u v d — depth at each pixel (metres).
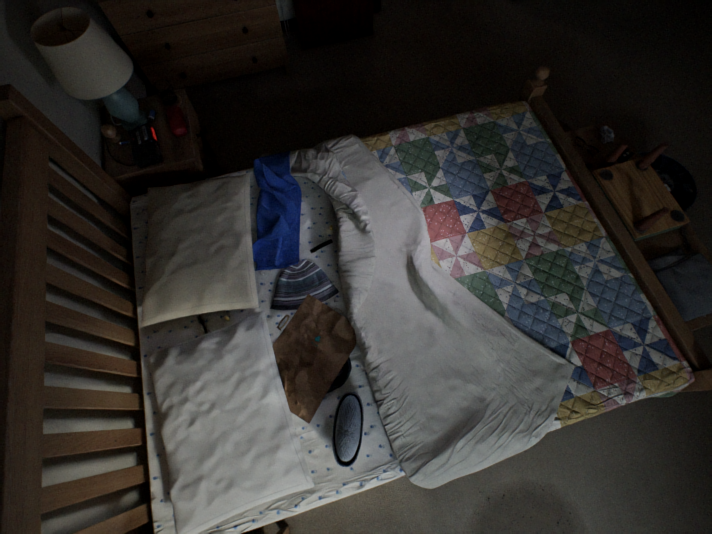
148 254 1.439
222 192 1.528
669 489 1.740
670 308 1.421
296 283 1.494
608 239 1.552
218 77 2.564
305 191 1.662
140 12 2.075
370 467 1.249
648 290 1.462
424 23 2.938
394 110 2.609
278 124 2.571
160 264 1.406
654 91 2.654
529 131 1.766
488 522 1.697
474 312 1.413
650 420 1.851
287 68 2.692
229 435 1.177
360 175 1.670
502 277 1.494
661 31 2.881
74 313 1.175
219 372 1.250
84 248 1.420
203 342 1.308
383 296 1.458
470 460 1.245
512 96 2.648
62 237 1.218
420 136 1.757
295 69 2.764
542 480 1.758
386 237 1.553
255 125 2.570
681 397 1.889
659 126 2.536
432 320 1.419
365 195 1.631
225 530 1.186
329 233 1.566
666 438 1.820
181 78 2.492
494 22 2.935
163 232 1.449
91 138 1.693
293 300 1.462
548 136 1.764
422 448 1.255
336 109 2.617
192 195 1.520
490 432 1.259
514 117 1.794
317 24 2.707
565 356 1.376
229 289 1.380
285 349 1.401
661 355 1.371
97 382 1.285
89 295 1.272
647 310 1.438
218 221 1.471
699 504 1.716
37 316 1.019
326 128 2.554
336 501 1.733
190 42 2.300
